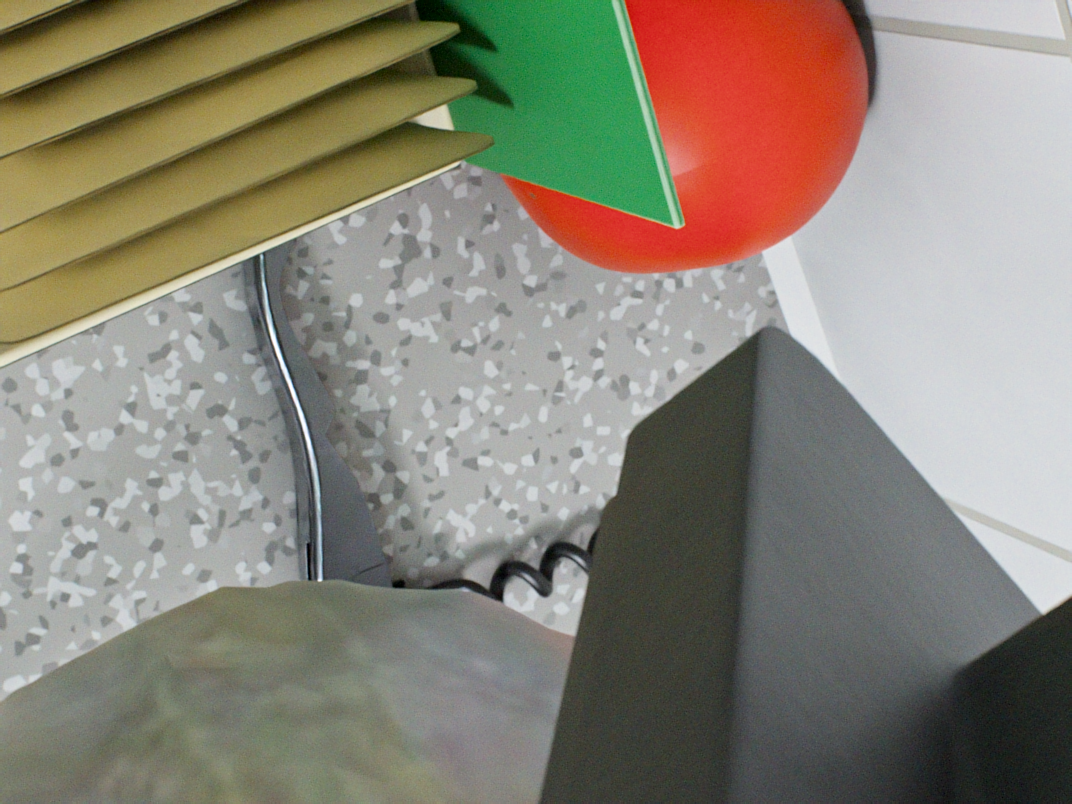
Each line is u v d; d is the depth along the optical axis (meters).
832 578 0.052
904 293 0.372
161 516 0.359
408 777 0.069
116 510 0.355
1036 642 0.053
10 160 0.252
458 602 0.079
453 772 0.070
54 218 0.249
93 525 0.354
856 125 0.333
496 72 0.263
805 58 0.320
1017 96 0.314
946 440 0.387
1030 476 0.368
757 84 0.316
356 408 0.371
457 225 0.371
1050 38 0.300
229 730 0.070
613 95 0.238
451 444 0.381
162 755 0.070
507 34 0.256
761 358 0.060
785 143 0.320
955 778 0.050
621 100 0.237
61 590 0.354
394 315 0.370
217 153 0.254
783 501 0.053
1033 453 0.363
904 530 0.061
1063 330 0.335
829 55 0.323
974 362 0.364
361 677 0.072
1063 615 0.054
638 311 0.392
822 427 0.061
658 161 0.236
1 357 0.263
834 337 0.404
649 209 0.242
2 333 0.240
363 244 0.364
